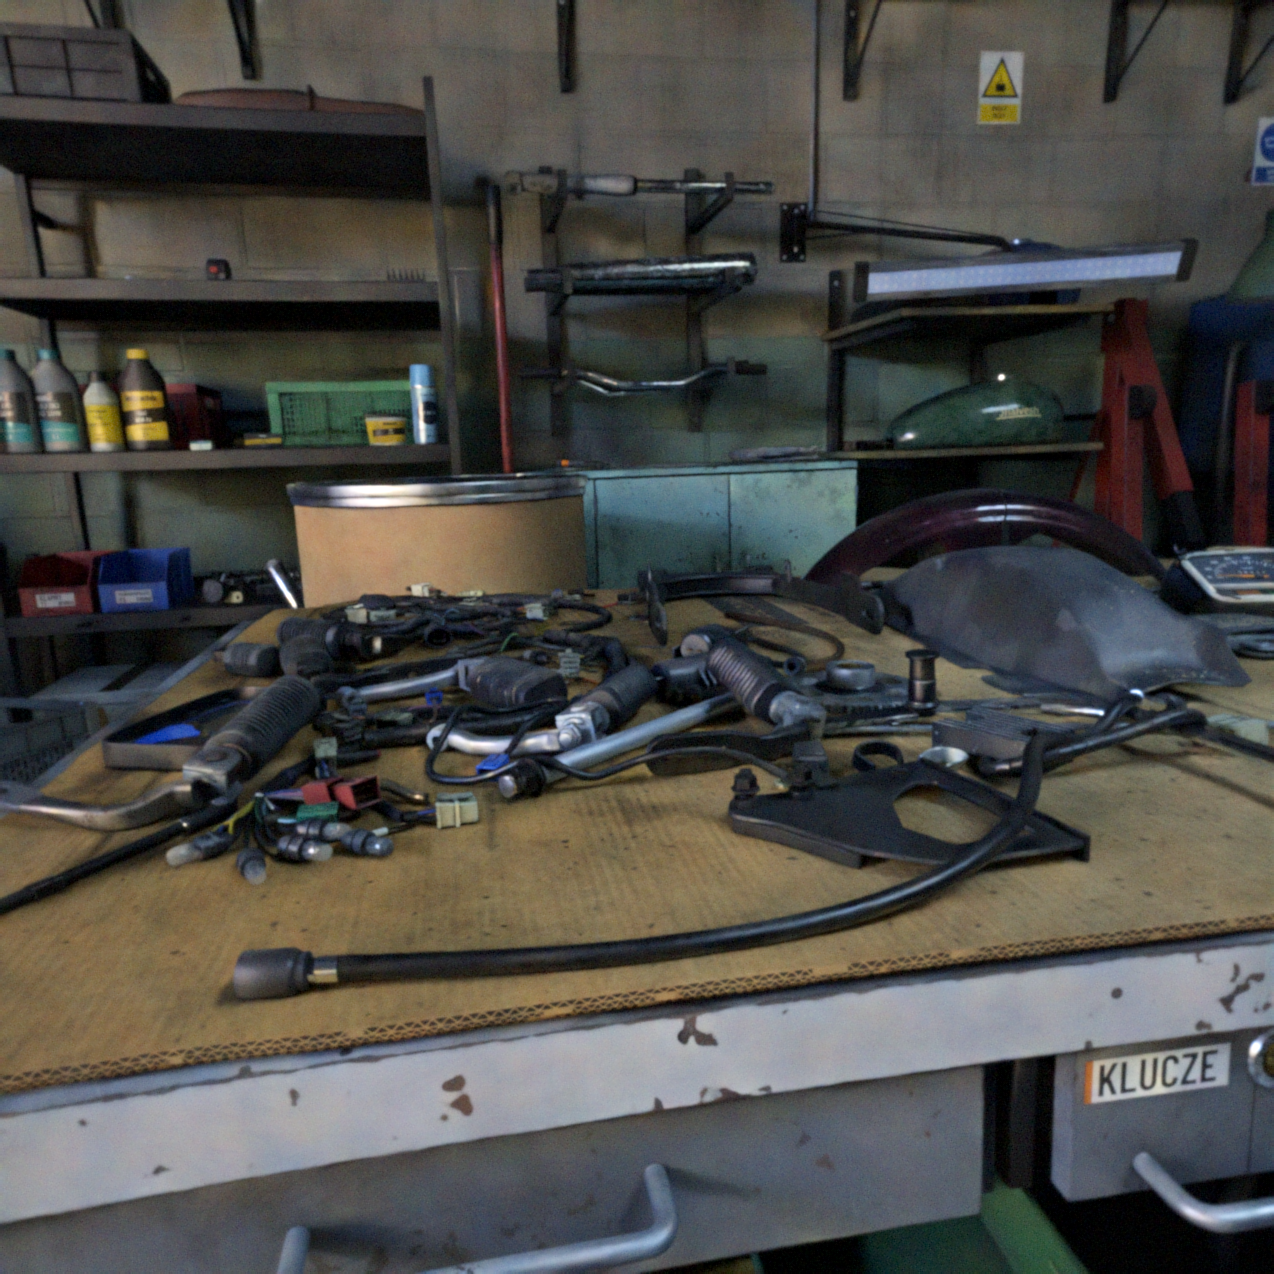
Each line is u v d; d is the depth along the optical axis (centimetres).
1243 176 334.6
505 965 40.2
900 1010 41.5
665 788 62.2
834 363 318.0
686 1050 40.0
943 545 131.3
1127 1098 46.1
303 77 277.9
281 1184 39.1
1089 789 59.9
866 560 131.8
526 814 58.6
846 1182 44.1
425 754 71.0
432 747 71.1
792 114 303.7
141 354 228.6
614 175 260.4
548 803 60.3
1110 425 309.7
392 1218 40.3
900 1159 44.4
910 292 253.9
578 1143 41.3
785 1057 40.9
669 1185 41.4
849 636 108.9
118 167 251.4
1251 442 282.3
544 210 292.9
